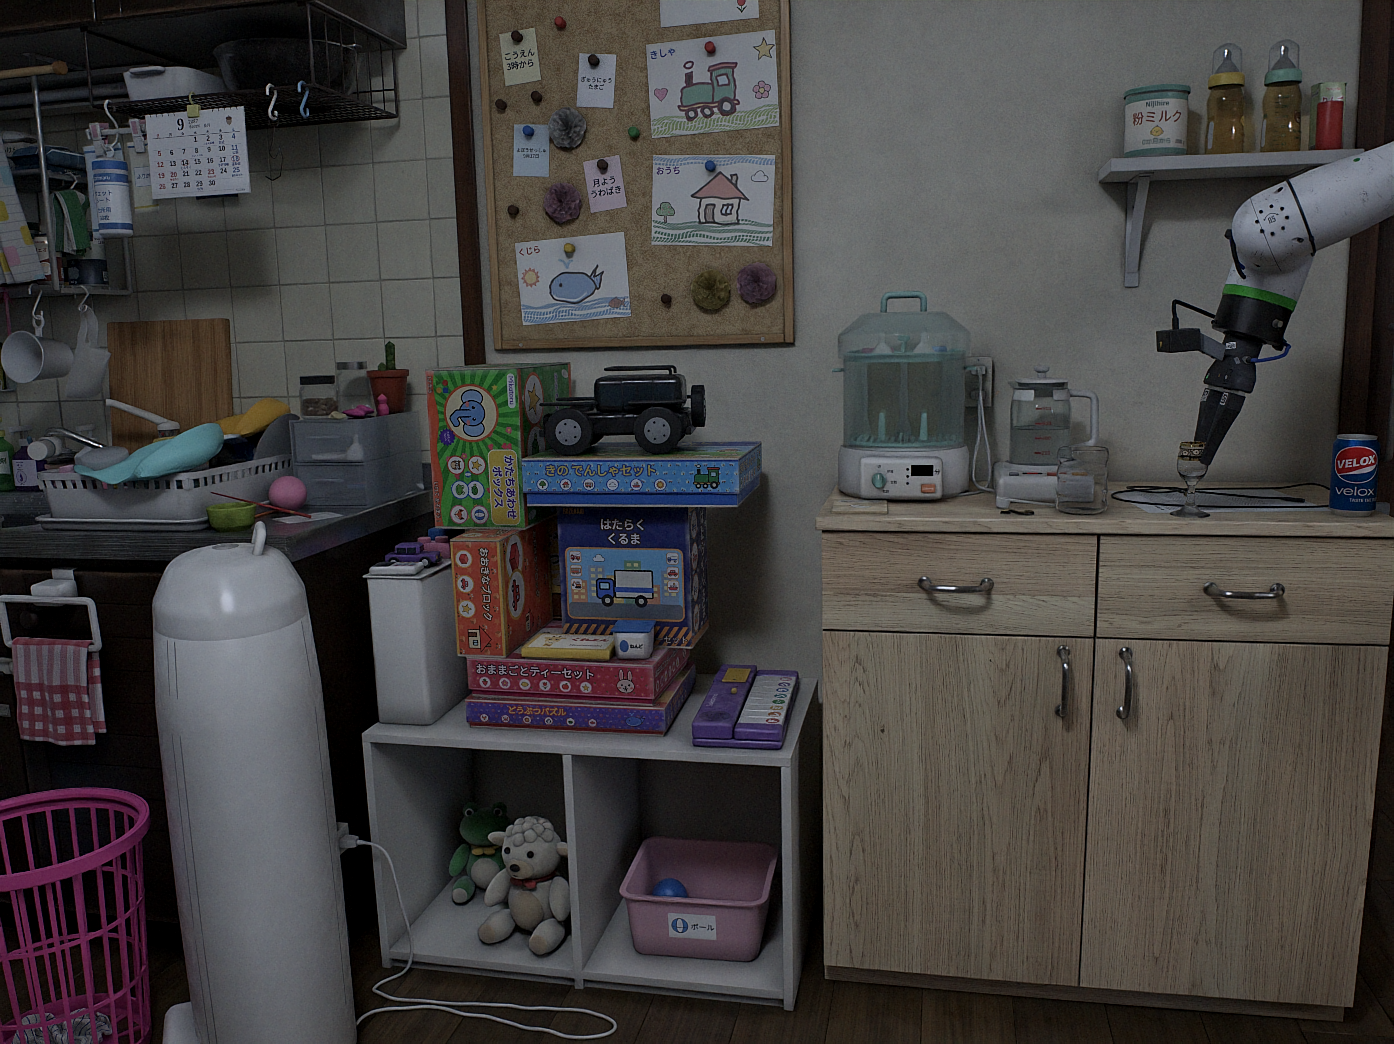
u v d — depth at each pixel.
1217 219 1.963
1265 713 1.673
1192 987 1.770
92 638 1.933
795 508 2.214
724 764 2.248
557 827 2.352
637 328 2.205
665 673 1.945
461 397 1.963
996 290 2.063
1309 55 1.887
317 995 1.617
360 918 2.186
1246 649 1.663
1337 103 1.771
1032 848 1.785
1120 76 1.956
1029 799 1.772
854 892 1.862
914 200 2.066
